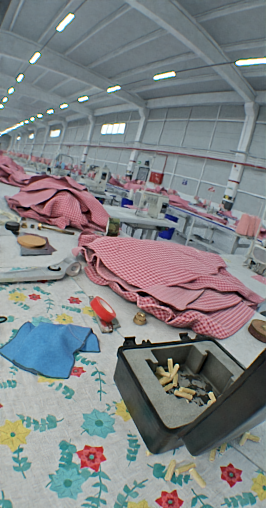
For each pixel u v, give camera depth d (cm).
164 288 63.6
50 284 60.9
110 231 116.1
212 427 16.6
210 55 741.7
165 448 23.3
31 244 80.1
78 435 24.9
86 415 28.3
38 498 15.6
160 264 75.4
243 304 79.3
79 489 17.9
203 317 58.7
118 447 24.0
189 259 88.6
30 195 126.2
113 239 79.7
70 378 33.1
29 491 16.0
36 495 15.8
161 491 19.5
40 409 26.6
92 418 28.1
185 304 59.1
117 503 17.3
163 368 40.1
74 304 55.2
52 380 32.1
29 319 44.8
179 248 95.7
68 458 21.3
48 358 35.3
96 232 119.5
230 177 1134.2
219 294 79.2
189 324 56.7
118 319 54.6
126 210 260.0
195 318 54.1
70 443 23.4
